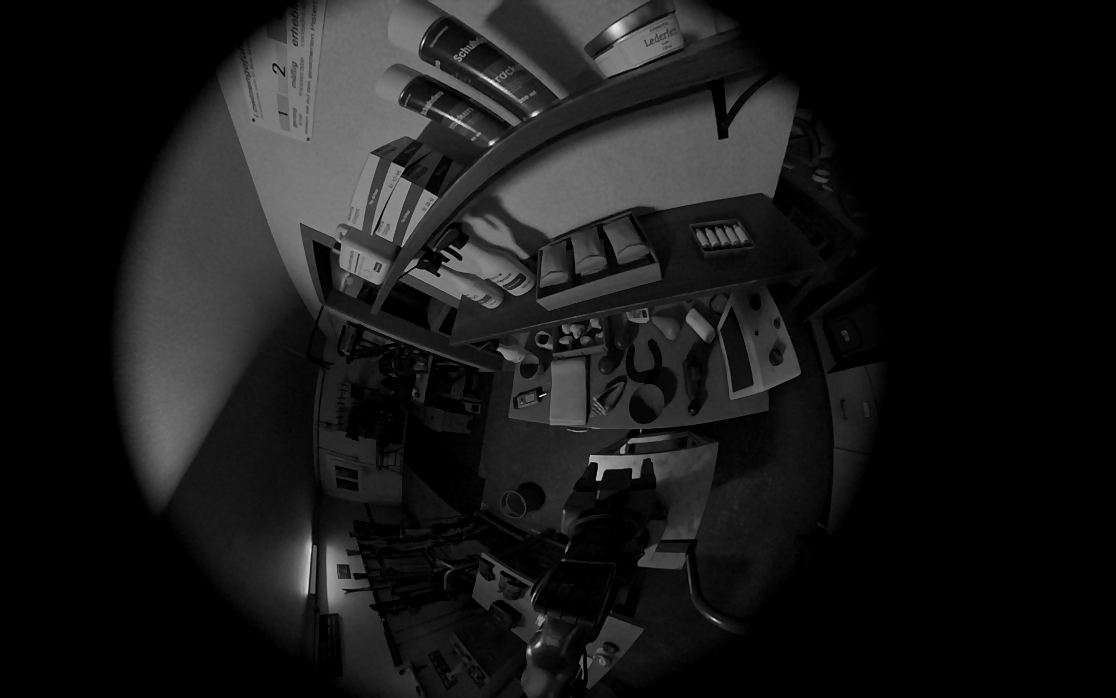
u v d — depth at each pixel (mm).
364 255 349
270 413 562
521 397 823
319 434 2346
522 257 537
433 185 201
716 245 134
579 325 723
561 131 76
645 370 511
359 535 1285
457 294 795
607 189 266
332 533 934
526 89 59
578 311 357
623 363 580
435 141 208
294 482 725
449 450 2505
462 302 730
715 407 268
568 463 1340
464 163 268
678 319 455
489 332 540
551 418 688
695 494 218
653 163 155
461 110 97
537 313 435
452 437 2554
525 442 1726
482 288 496
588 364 681
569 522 118
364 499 2545
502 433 1966
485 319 576
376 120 117
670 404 405
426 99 71
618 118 103
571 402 655
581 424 607
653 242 260
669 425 381
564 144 198
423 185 190
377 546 1291
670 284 226
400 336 1574
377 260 370
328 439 2481
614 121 113
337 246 342
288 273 629
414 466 3151
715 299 335
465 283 478
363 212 212
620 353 599
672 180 163
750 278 88
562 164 244
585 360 675
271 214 193
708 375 322
